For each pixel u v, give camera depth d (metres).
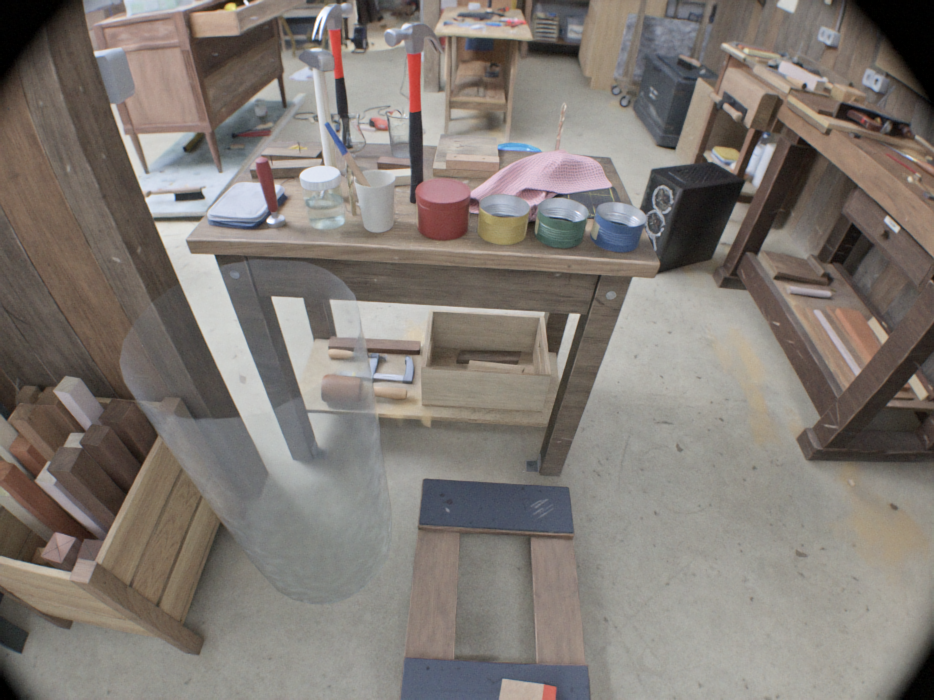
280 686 1.039
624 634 1.149
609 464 1.500
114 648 1.057
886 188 1.186
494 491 1.247
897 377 1.218
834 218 2.221
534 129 3.548
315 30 0.895
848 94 1.660
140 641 1.077
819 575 1.251
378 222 0.875
